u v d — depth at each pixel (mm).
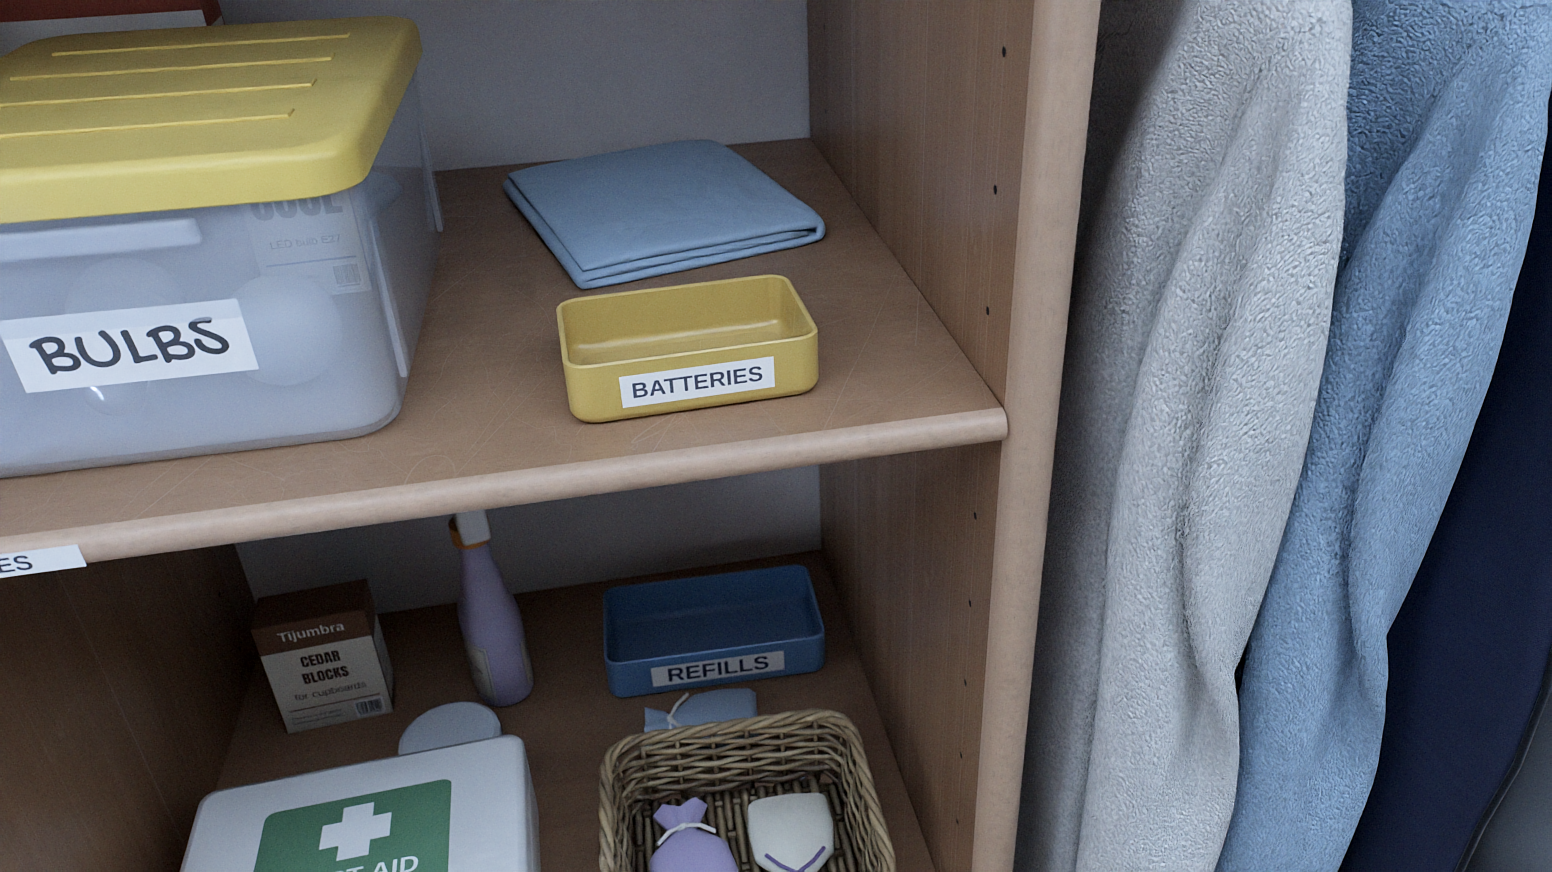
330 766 976
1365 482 588
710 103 964
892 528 861
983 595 651
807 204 839
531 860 813
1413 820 760
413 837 803
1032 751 814
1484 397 580
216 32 698
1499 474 647
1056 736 767
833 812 905
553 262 761
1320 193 489
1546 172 581
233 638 1044
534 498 541
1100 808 708
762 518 1193
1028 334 543
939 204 639
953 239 622
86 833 744
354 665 992
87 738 760
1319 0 465
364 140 519
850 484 1003
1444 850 745
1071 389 660
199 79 596
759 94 968
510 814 817
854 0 770
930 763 837
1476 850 820
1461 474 666
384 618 1141
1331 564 629
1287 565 639
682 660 1016
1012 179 523
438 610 1149
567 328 626
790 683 1041
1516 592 651
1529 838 779
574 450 554
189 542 518
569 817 919
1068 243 520
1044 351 546
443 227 824
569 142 958
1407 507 603
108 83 594
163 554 916
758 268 740
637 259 725
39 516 522
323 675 989
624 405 569
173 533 515
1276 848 734
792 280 721
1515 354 619
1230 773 692
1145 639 631
